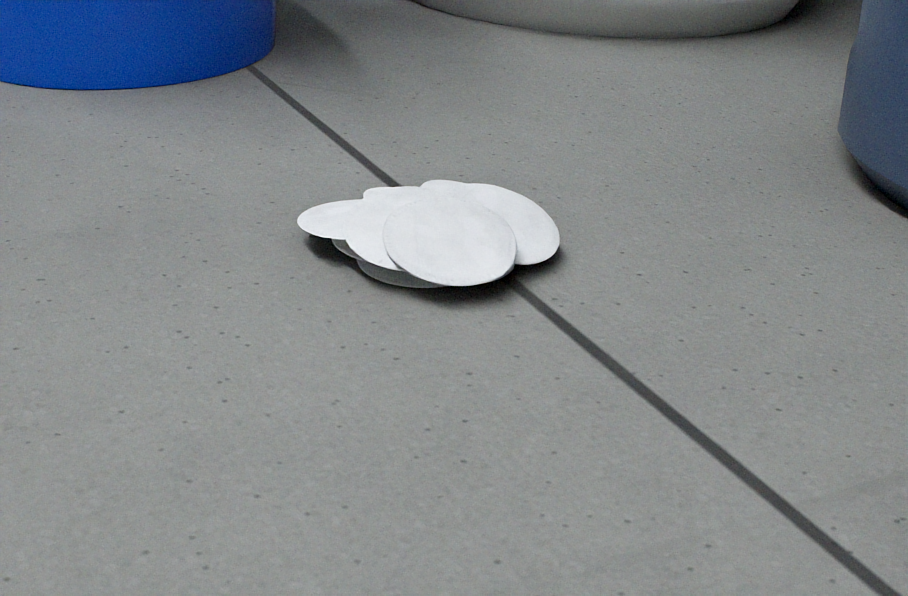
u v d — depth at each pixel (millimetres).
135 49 797
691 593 395
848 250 636
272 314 547
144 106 779
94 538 404
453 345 530
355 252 569
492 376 509
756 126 800
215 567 396
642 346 537
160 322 535
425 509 429
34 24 785
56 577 386
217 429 465
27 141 718
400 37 939
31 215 627
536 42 945
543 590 394
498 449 463
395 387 498
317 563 400
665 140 767
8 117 753
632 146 754
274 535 412
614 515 431
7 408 469
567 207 667
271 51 894
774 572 406
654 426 482
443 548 411
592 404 494
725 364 527
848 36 1019
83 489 428
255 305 553
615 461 460
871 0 685
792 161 747
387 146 734
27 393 480
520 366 518
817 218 671
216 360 510
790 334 553
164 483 434
